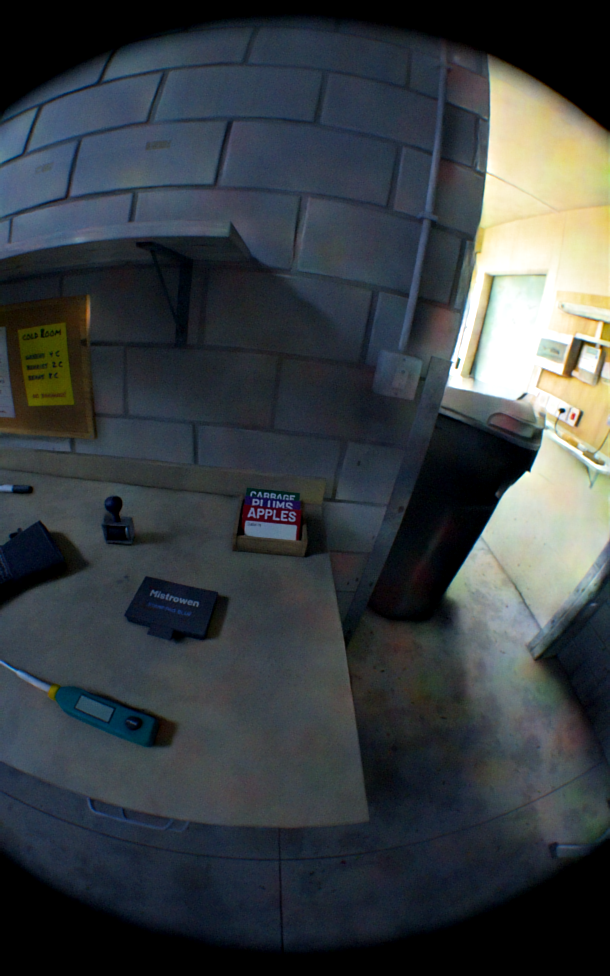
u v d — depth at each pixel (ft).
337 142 1.196
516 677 4.046
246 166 1.272
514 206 4.860
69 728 0.806
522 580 5.777
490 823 2.103
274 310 1.730
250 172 1.294
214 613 1.424
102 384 1.892
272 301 1.702
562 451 5.053
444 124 1.062
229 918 1.175
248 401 2.010
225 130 1.132
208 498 2.215
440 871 1.661
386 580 4.812
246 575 1.665
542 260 5.042
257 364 1.892
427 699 3.790
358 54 0.778
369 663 4.292
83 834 1.634
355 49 0.748
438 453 3.613
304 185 1.349
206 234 0.918
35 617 1.156
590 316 3.915
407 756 3.060
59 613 1.217
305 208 1.432
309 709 1.082
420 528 4.114
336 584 2.872
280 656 1.280
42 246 0.847
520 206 4.726
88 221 1.337
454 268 1.585
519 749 2.962
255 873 1.730
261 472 2.225
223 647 1.276
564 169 2.556
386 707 3.681
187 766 0.816
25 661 0.963
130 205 1.329
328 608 1.547
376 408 2.056
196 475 2.188
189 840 1.953
